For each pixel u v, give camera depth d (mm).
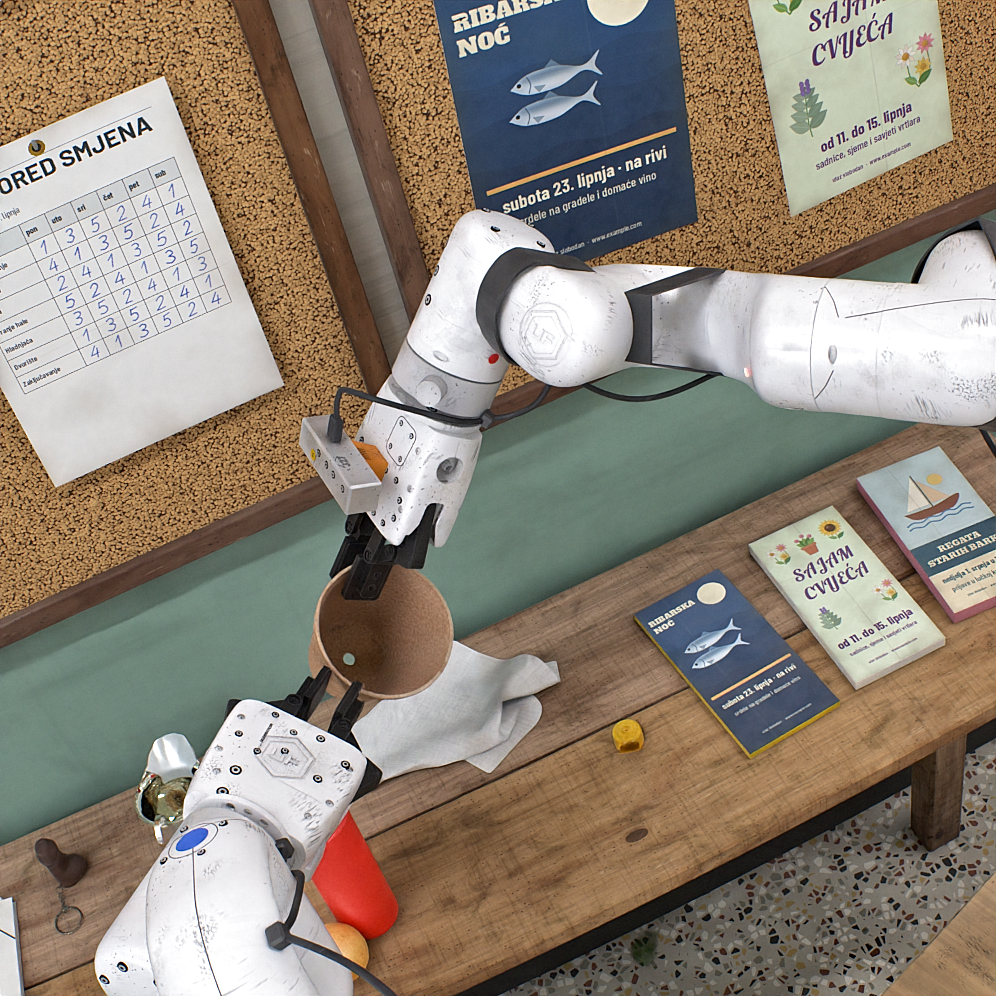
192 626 1349
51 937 1295
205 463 1229
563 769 1322
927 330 828
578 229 1234
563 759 1330
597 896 1217
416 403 1026
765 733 1291
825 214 1332
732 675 1346
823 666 1341
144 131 1020
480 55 1098
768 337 873
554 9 1097
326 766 962
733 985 1900
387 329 1238
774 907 1973
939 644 1320
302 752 965
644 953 1966
